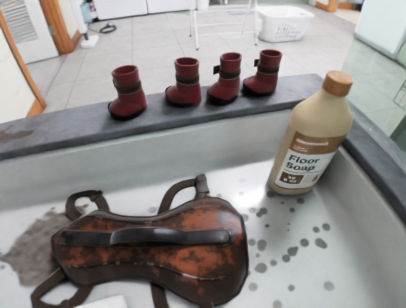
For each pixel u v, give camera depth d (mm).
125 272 308
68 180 414
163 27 2395
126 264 307
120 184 434
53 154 369
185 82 382
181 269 296
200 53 1844
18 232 355
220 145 457
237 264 305
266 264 327
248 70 1618
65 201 407
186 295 287
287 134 328
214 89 414
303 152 319
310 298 287
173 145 425
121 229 315
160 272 299
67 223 374
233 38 2110
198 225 341
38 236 352
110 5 2596
